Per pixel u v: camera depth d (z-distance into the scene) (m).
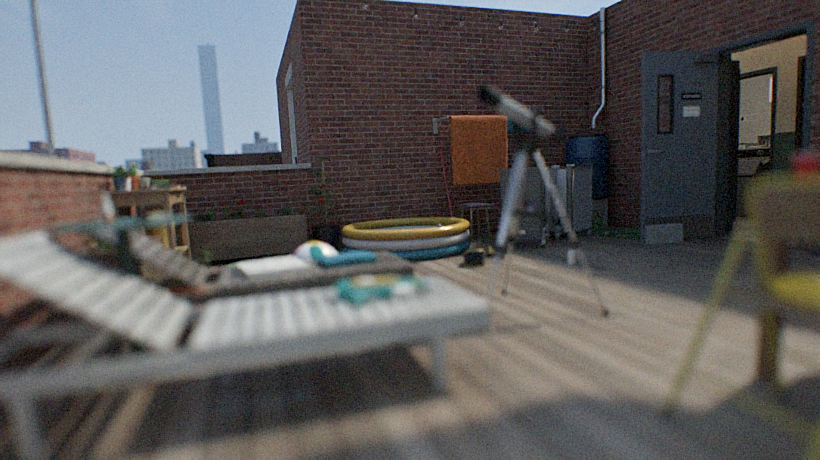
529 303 2.981
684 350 2.091
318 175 5.643
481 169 5.959
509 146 6.544
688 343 2.170
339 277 2.653
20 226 2.294
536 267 4.072
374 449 1.457
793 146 5.982
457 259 4.648
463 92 6.232
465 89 6.237
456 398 1.766
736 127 5.508
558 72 6.678
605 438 1.446
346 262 2.860
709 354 2.030
